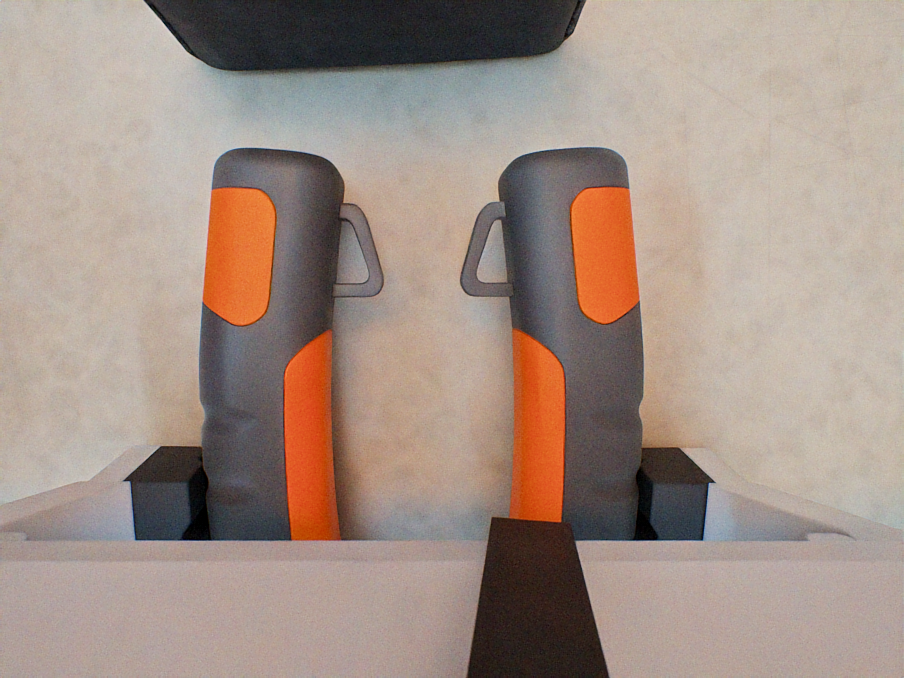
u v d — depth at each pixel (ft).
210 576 0.176
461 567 0.182
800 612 0.165
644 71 0.394
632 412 0.312
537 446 0.306
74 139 0.391
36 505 0.272
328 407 0.327
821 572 0.183
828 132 0.393
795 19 0.395
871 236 0.391
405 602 0.166
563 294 0.295
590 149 0.297
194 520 0.327
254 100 0.392
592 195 0.294
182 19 0.323
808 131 0.393
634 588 0.174
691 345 0.389
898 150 0.393
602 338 0.298
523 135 0.392
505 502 0.386
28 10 0.393
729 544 0.202
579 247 0.294
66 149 0.391
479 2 0.316
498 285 0.317
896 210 0.392
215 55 0.362
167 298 0.389
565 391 0.298
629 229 0.307
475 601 0.167
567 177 0.292
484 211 0.314
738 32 0.394
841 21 0.395
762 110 0.393
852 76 0.394
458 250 0.390
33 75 0.392
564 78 0.393
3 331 0.388
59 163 0.391
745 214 0.391
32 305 0.388
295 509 0.302
